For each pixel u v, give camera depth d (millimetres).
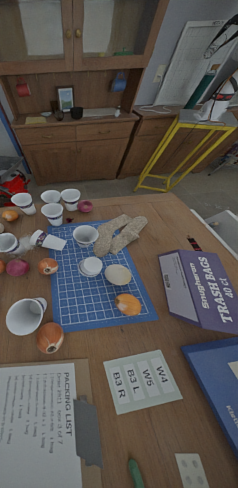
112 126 1197
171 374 295
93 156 1479
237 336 331
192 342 326
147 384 287
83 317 361
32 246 499
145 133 1290
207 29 938
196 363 284
